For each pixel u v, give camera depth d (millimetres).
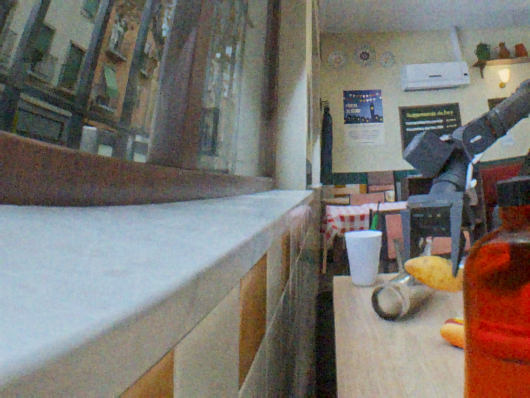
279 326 411
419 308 400
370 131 3923
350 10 4088
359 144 3853
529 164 543
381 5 3979
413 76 4023
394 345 293
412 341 298
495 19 4328
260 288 317
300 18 1506
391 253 989
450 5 3977
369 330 342
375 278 547
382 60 4366
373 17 4251
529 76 4092
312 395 870
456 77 3971
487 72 4181
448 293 445
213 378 151
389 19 4301
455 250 386
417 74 4032
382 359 263
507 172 3418
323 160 3371
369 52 4435
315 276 1685
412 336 311
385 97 4130
